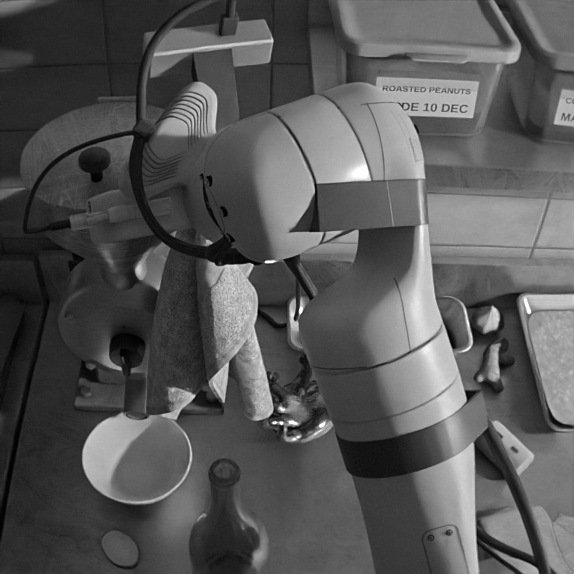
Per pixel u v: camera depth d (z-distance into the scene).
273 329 1.195
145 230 0.547
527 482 1.016
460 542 0.378
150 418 1.015
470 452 0.389
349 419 0.382
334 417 0.393
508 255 1.176
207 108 0.520
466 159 0.718
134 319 0.883
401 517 0.382
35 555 0.916
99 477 0.971
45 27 0.889
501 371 1.150
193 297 0.732
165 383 0.767
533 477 1.021
